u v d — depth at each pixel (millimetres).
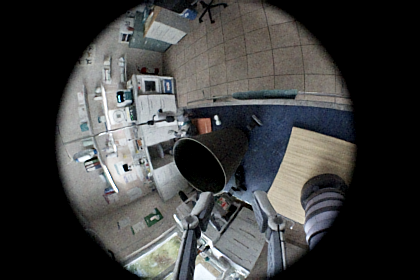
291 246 893
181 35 1326
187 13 1000
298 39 517
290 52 624
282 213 397
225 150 283
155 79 1634
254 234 956
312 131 263
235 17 788
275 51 714
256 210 64
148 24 907
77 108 1029
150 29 1012
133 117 1497
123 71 1445
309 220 178
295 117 305
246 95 450
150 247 1145
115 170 1728
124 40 1179
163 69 2130
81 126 1057
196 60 1432
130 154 1953
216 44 1111
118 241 1047
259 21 659
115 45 1196
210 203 77
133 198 1972
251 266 598
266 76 876
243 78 1053
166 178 2113
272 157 408
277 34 621
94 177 1383
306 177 300
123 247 976
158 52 1912
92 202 1308
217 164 484
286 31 550
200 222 59
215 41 1101
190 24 1245
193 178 407
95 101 1262
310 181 277
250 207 1474
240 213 1306
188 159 459
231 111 495
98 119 1285
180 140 356
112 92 1462
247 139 462
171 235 1423
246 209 1357
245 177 538
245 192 563
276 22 561
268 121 384
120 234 1189
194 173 430
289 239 1009
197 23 1154
